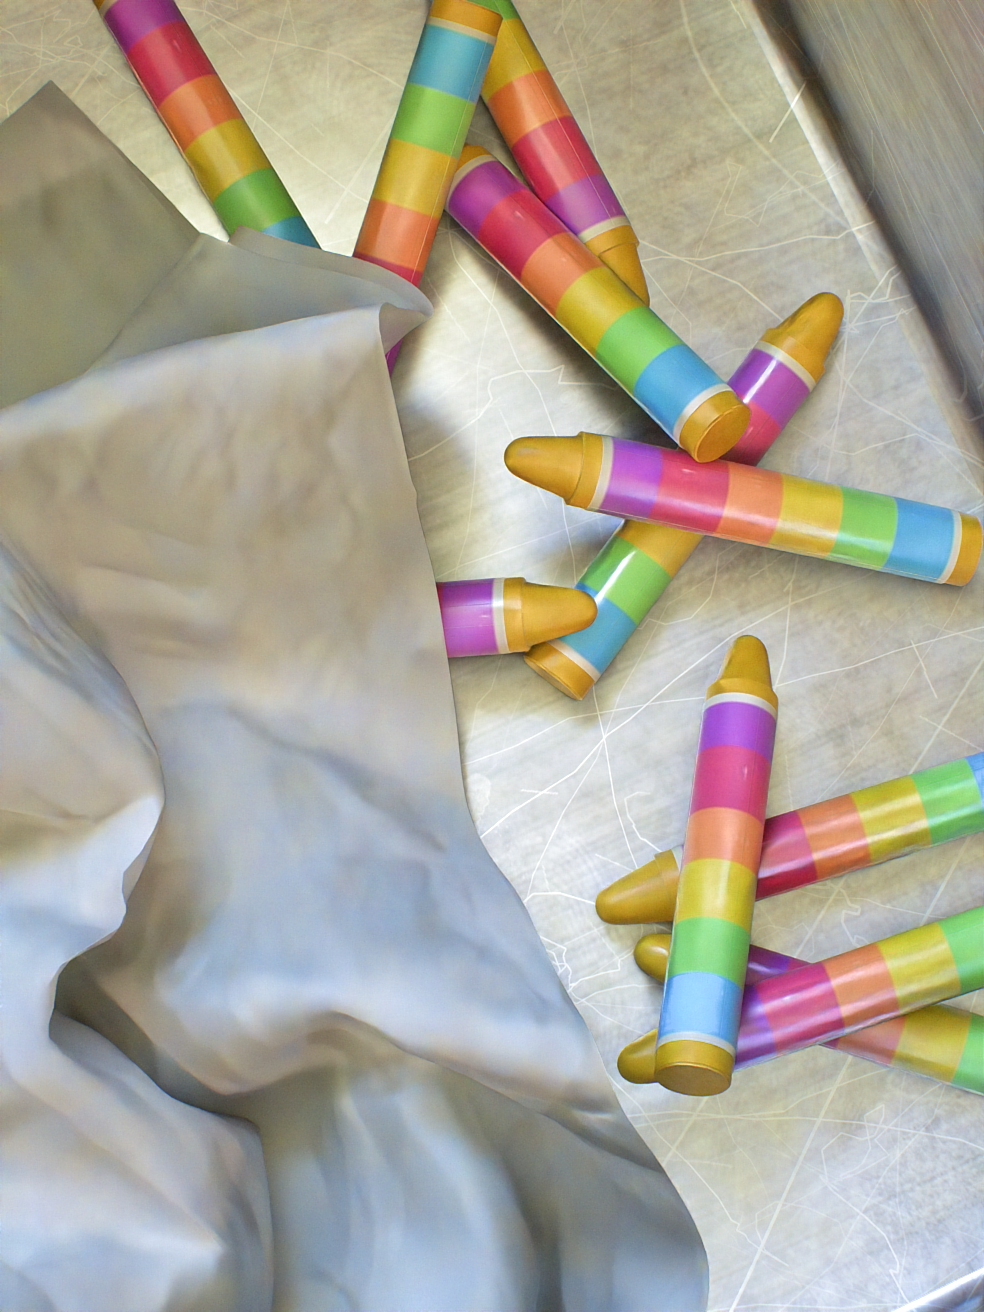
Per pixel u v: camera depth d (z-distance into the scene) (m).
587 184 0.628
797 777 0.624
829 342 0.627
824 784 0.624
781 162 0.643
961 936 0.591
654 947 0.609
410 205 0.618
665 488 0.602
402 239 0.619
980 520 0.631
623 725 0.627
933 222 0.606
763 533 0.608
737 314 0.638
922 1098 0.614
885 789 0.611
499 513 0.634
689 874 0.592
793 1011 0.588
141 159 0.646
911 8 0.563
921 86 0.577
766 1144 0.614
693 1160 0.614
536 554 0.632
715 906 0.585
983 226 0.577
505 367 0.638
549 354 0.638
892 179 0.620
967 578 0.618
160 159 0.646
